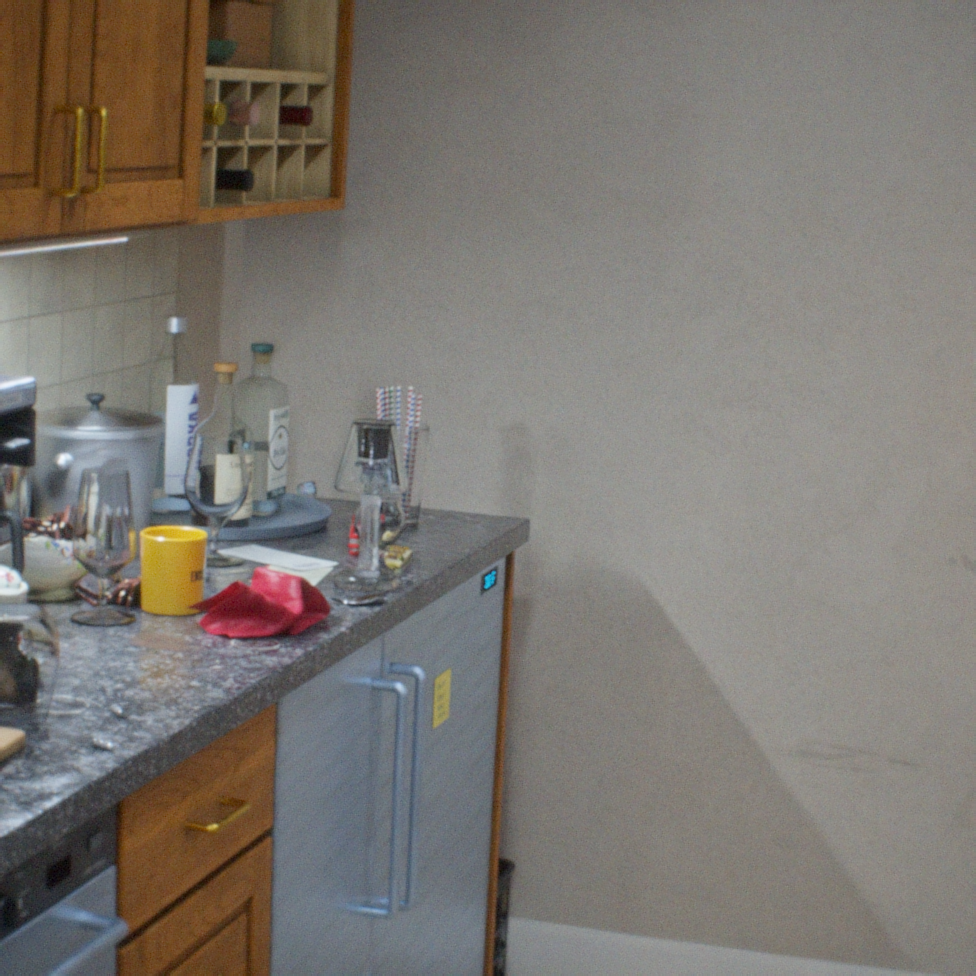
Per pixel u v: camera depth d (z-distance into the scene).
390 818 3.184
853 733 3.874
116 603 2.906
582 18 3.819
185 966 2.485
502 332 3.941
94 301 3.471
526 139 3.878
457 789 3.500
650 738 3.977
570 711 4.010
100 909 2.242
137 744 2.293
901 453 3.780
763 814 3.940
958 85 3.661
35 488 3.166
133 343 3.624
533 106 3.866
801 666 3.882
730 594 3.898
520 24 3.850
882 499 3.801
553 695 4.015
